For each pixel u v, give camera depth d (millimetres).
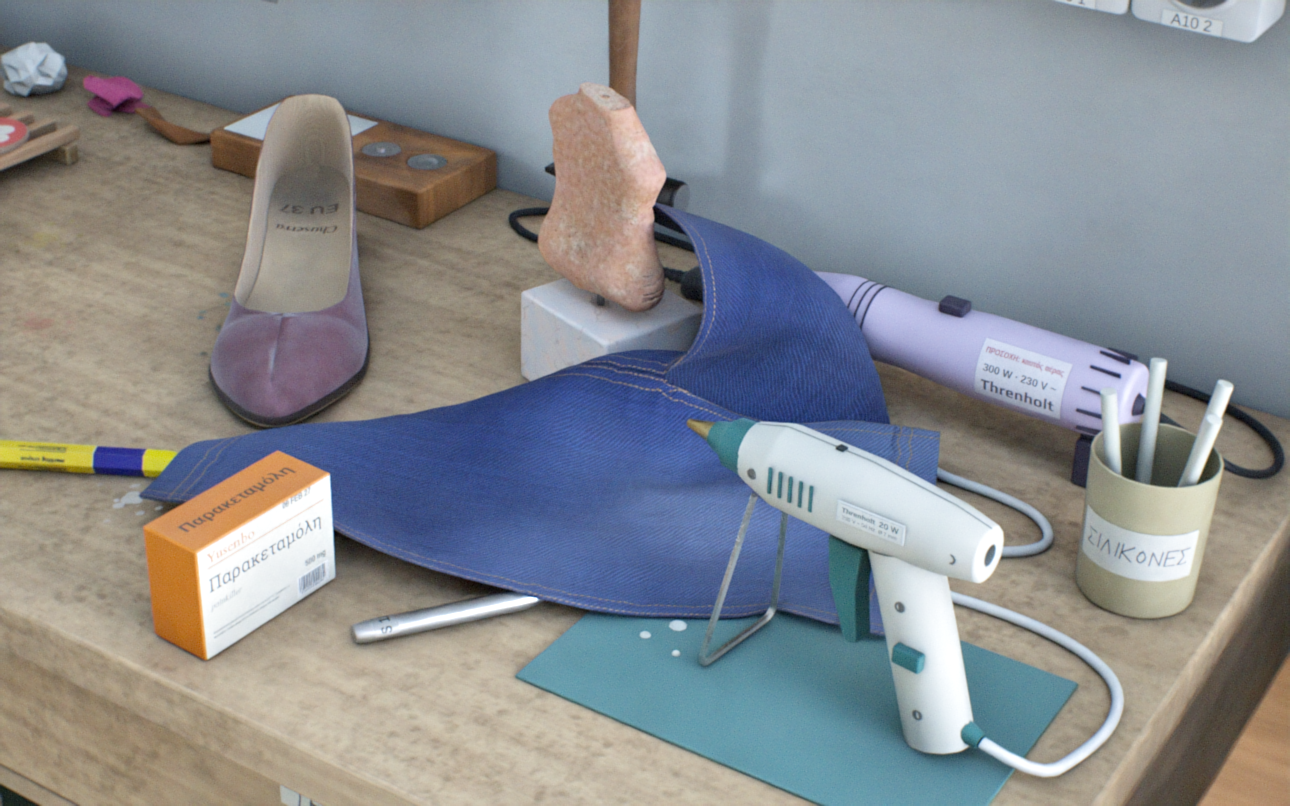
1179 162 1055
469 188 1279
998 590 930
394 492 966
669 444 996
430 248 1226
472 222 1260
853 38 1130
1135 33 1040
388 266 1203
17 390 1062
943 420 1064
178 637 869
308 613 898
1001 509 990
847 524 793
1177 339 1097
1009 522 980
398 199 1246
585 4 1218
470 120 1303
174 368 1088
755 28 1161
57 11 1472
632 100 1163
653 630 892
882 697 855
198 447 991
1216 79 1026
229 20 1382
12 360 1090
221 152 1313
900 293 1046
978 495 1001
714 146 1209
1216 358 1089
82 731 940
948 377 1021
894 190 1155
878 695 856
